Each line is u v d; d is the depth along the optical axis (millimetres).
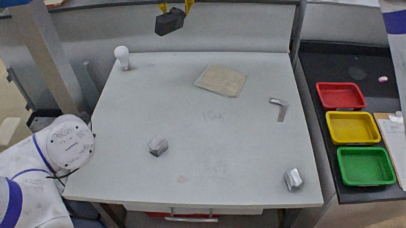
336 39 1184
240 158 873
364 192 754
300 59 1192
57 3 1062
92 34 1201
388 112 966
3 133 735
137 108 1028
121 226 1151
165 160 873
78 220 1131
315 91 1046
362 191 756
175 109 1021
